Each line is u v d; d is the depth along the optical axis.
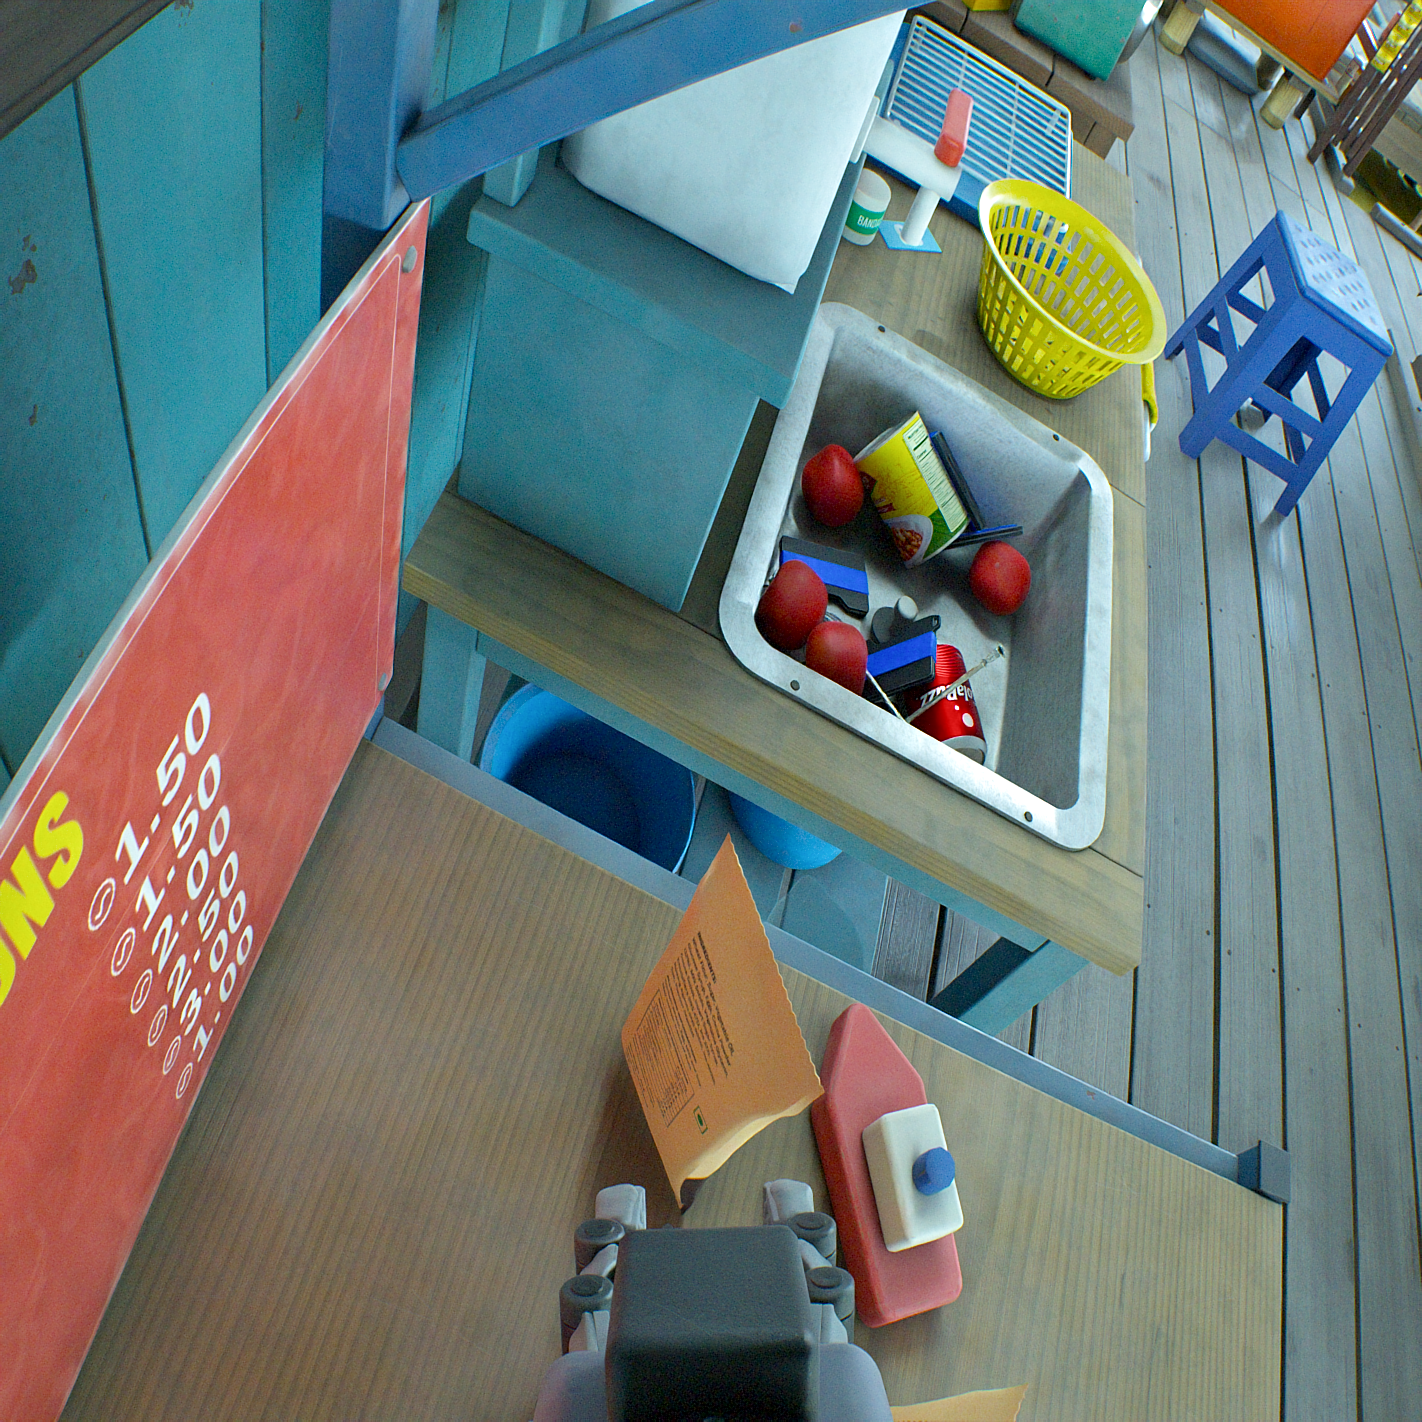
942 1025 0.559
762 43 0.238
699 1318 0.142
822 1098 0.481
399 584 1.226
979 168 1.191
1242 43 4.552
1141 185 3.190
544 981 0.483
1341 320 2.158
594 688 0.710
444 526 0.705
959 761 0.753
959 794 0.745
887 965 1.559
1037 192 1.024
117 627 0.219
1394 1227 1.638
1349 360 2.221
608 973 0.495
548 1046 0.470
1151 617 2.143
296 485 0.298
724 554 0.775
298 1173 0.409
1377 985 1.892
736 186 0.549
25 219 0.370
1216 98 3.956
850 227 1.011
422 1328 0.398
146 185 0.445
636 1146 0.462
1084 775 0.788
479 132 0.276
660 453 0.640
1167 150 3.434
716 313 0.565
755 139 0.527
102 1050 0.280
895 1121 0.449
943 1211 0.437
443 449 1.200
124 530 0.544
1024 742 0.899
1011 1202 0.505
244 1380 0.366
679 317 0.554
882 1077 0.486
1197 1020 1.702
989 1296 0.479
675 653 0.720
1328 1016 1.808
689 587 0.750
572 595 0.714
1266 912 1.875
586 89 0.259
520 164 0.533
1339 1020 1.813
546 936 0.493
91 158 0.397
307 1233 0.399
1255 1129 1.640
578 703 0.754
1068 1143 0.531
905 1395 0.445
